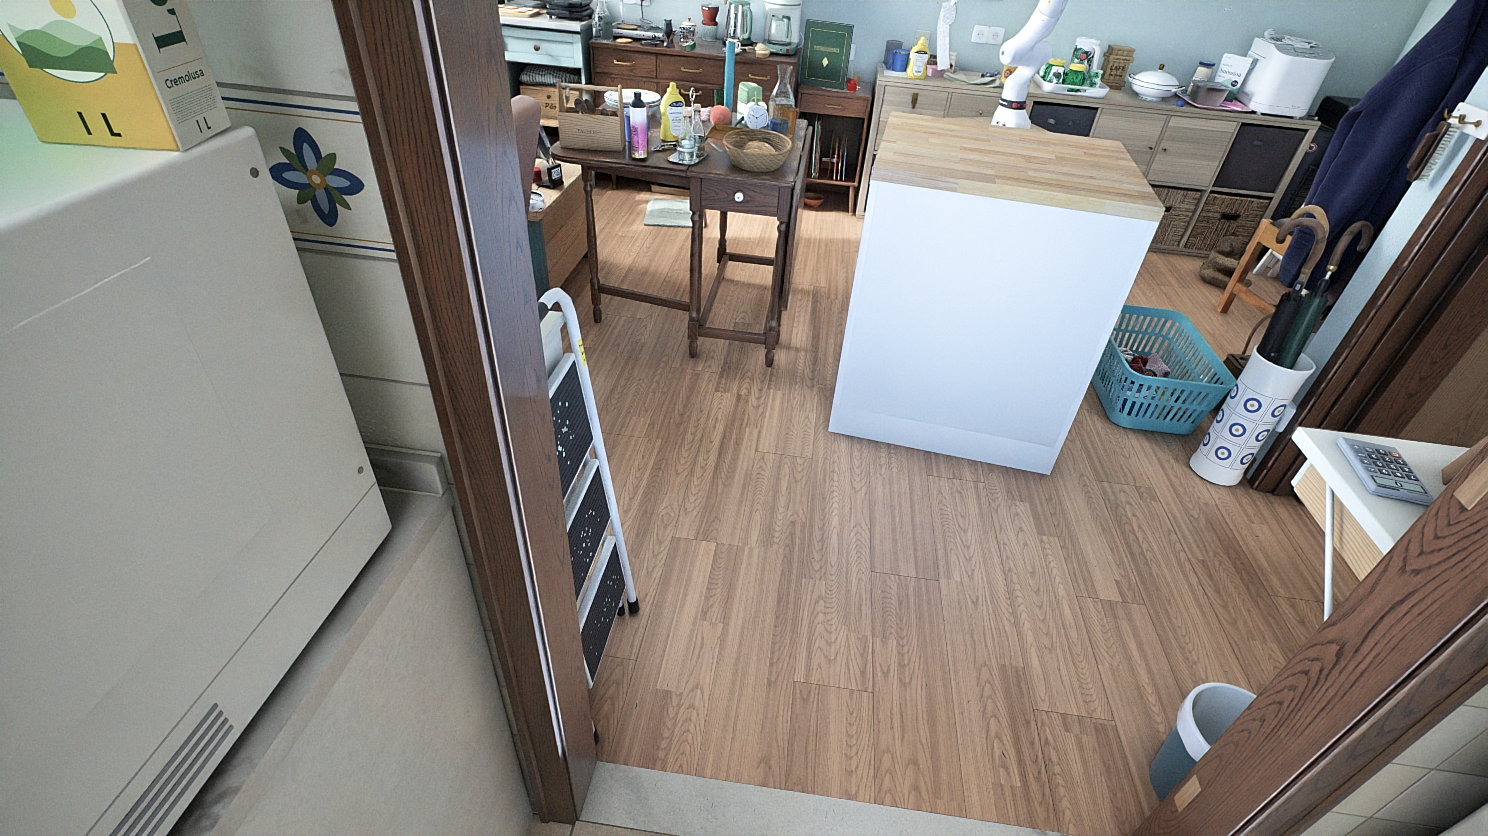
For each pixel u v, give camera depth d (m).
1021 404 2.252
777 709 1.636
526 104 2.255
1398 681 0.887
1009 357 2.167
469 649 1.002
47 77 0.445
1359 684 0.942
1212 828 1.198
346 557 0.715
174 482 0.500
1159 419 2.586
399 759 0.841
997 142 2.212
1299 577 2.090
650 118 2.794
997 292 2.056
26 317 0.393
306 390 0.625
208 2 0.571
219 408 0.531
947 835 1.442
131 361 0.456
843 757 1.557
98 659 0.460
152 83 0.450
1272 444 2.326
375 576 0.758
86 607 0.447
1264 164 3.718
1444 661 0.840
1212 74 3.851
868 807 1.475
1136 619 1.921
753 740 1.573
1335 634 0.993
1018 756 1.587
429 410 0.808
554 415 1.234
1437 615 0.845
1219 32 3.733
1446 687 0.866
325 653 0.682
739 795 1.476
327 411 0.657
